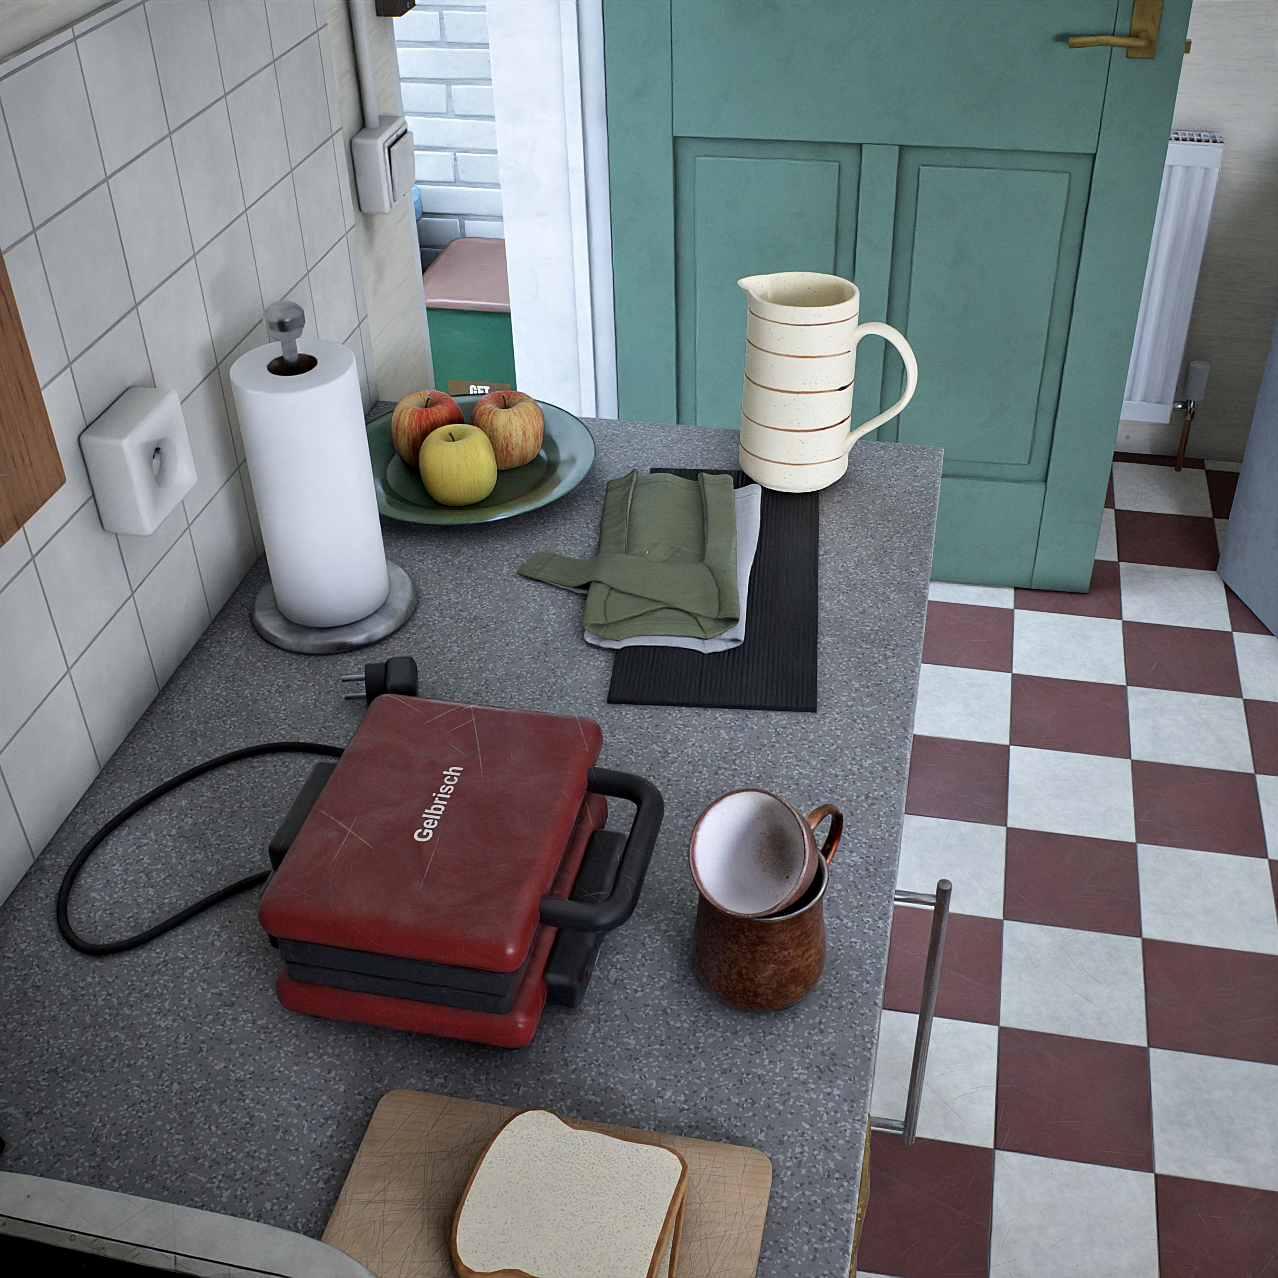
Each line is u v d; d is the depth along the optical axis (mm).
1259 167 2895
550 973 936
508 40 2491
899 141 2424
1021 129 2377
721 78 2414
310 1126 897
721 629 1270
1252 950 2161
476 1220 803
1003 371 2638
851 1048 935
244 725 1202
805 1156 873
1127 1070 2000
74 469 1078
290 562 1249
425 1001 913
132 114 1098
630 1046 940
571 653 1269
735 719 1194
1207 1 2738
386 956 897
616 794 994
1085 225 2455
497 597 1337
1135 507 3133
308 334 1446
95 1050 945
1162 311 3013
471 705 1040
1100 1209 1834
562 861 999
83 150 1042
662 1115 898
